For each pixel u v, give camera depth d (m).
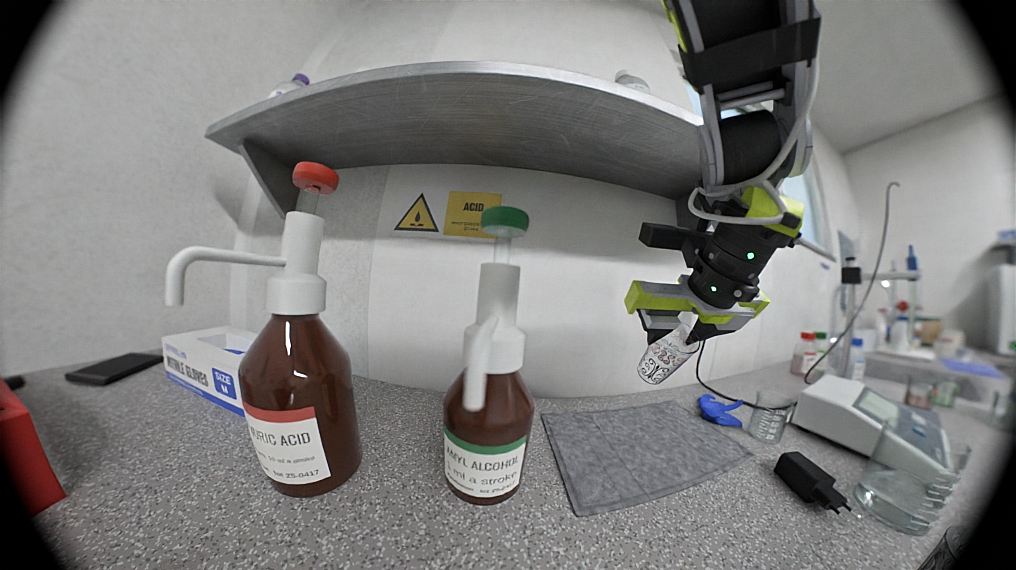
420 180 0.385
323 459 0.100
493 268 0.151
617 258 0.398
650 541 0.075
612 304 0.395
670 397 0.306
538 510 0.119
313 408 0.103
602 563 0.067
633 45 0.431
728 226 0.112
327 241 0.373
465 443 0.123
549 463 0.180
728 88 0.070
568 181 0.398
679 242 0.195
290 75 0.323
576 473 0.159
